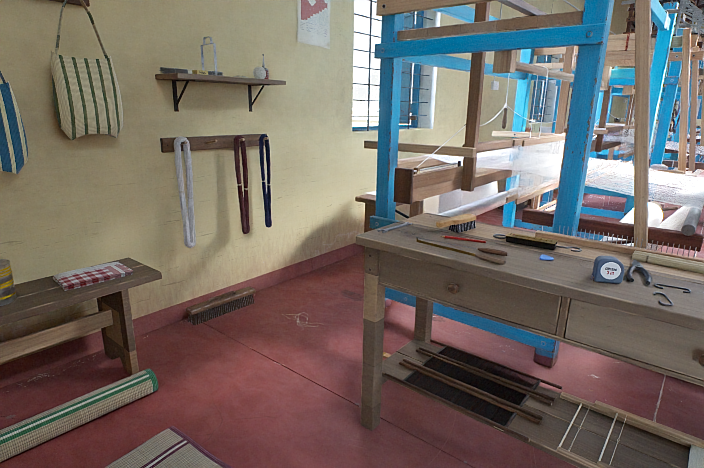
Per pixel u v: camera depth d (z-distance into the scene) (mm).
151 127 2146
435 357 1709
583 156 1800
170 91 2185
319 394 1850
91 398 1659
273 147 2751
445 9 2591
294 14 2686
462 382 1554
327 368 2035
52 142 1841
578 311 1094
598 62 1703
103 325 1940
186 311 2412
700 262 1194
